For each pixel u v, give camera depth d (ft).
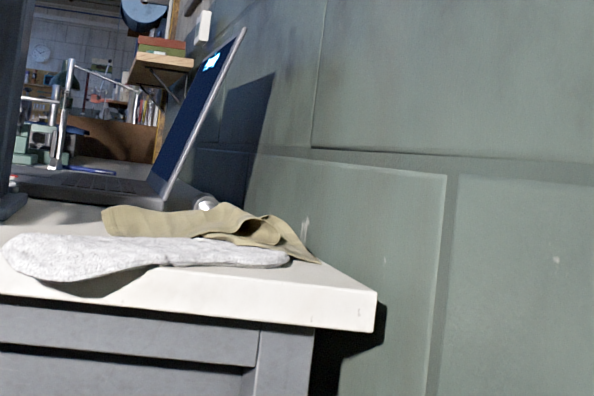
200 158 4.997
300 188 2.405
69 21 30.556
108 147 8.610
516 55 1.209
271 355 1.553
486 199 1.246
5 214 1.812
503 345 1.138
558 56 1.094
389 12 1.810
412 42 1.643
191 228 1.853
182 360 1.662
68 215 2.142
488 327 1.186
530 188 1.123
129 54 30.903
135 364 1.650
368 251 1.739
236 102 3.863
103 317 1.518
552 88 1.098
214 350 1.540
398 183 1.619
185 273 1.443
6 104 1.968
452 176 1.382
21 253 1.357
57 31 30.614
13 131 2.074
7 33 1.977
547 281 1.051
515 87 1.199
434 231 1.417
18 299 1.501
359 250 1.798
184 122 3.031
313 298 1.469
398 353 1.501
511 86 1.212
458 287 1.299
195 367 1.664
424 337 1.398
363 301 1.480
